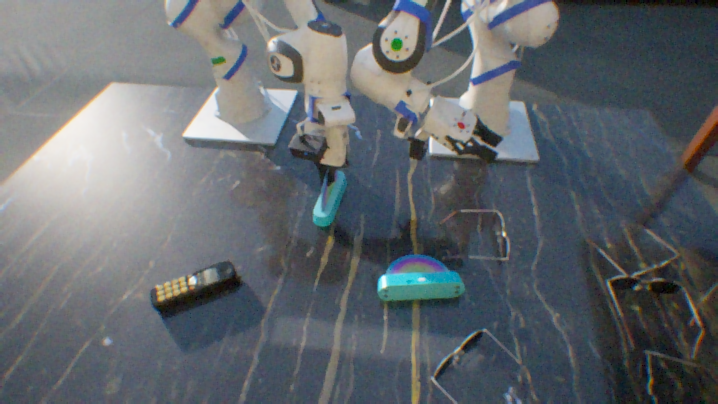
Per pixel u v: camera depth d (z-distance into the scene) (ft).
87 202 3.538
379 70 2.733
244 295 2.830
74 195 3.606
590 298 2.726
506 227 3.184
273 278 2.921
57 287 2.928
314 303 2.768
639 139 3.899
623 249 2.999
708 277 2.809
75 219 3.399
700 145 6.876
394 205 3.391
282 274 2.943
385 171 3.695
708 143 6.827
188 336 2.629
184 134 4.125
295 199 3.479
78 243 3.213
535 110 4.299
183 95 4.752
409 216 3.299
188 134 4.123
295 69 2.605
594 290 2.767
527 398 2.298
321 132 2.792
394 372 2.424
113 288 2.906
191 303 2.799
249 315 2.720
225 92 4.022
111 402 2.356
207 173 3.757
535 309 2.682
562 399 2.288
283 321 2.681
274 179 3.668
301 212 3.370
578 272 2.872
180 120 4.387
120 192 3.614
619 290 2.761
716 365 2.391
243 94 4.051
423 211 3.333
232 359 2.512
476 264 2.948
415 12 2.318
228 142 4.081
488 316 2.658
